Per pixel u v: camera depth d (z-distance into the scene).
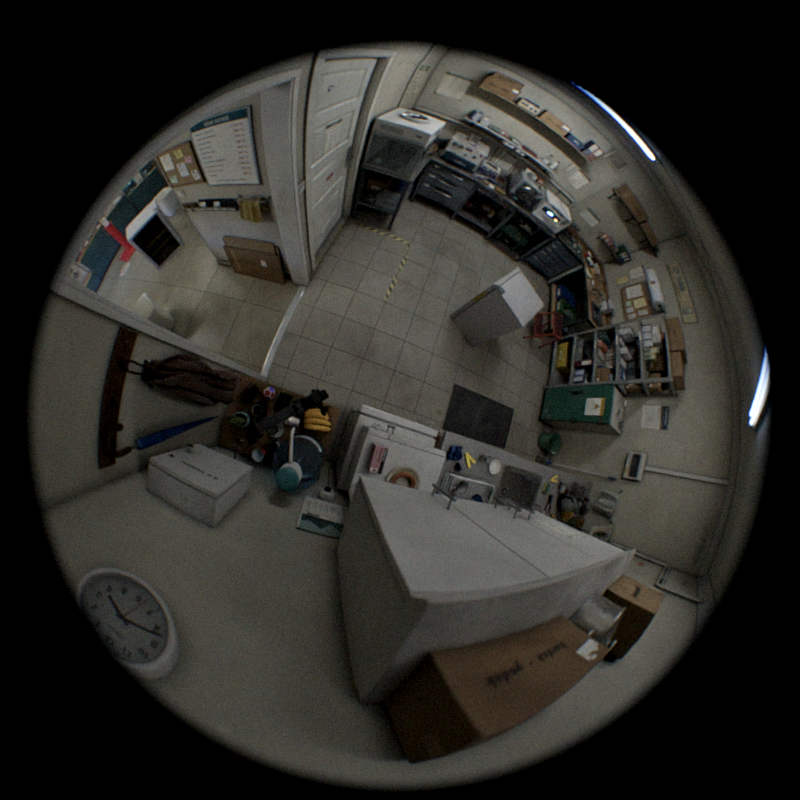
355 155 1.086
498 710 0.085
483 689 0.128
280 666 0.216
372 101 0.481
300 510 0.967
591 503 1.978
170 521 0.424
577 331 2.814
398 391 2.339
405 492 0.754
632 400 1.770
